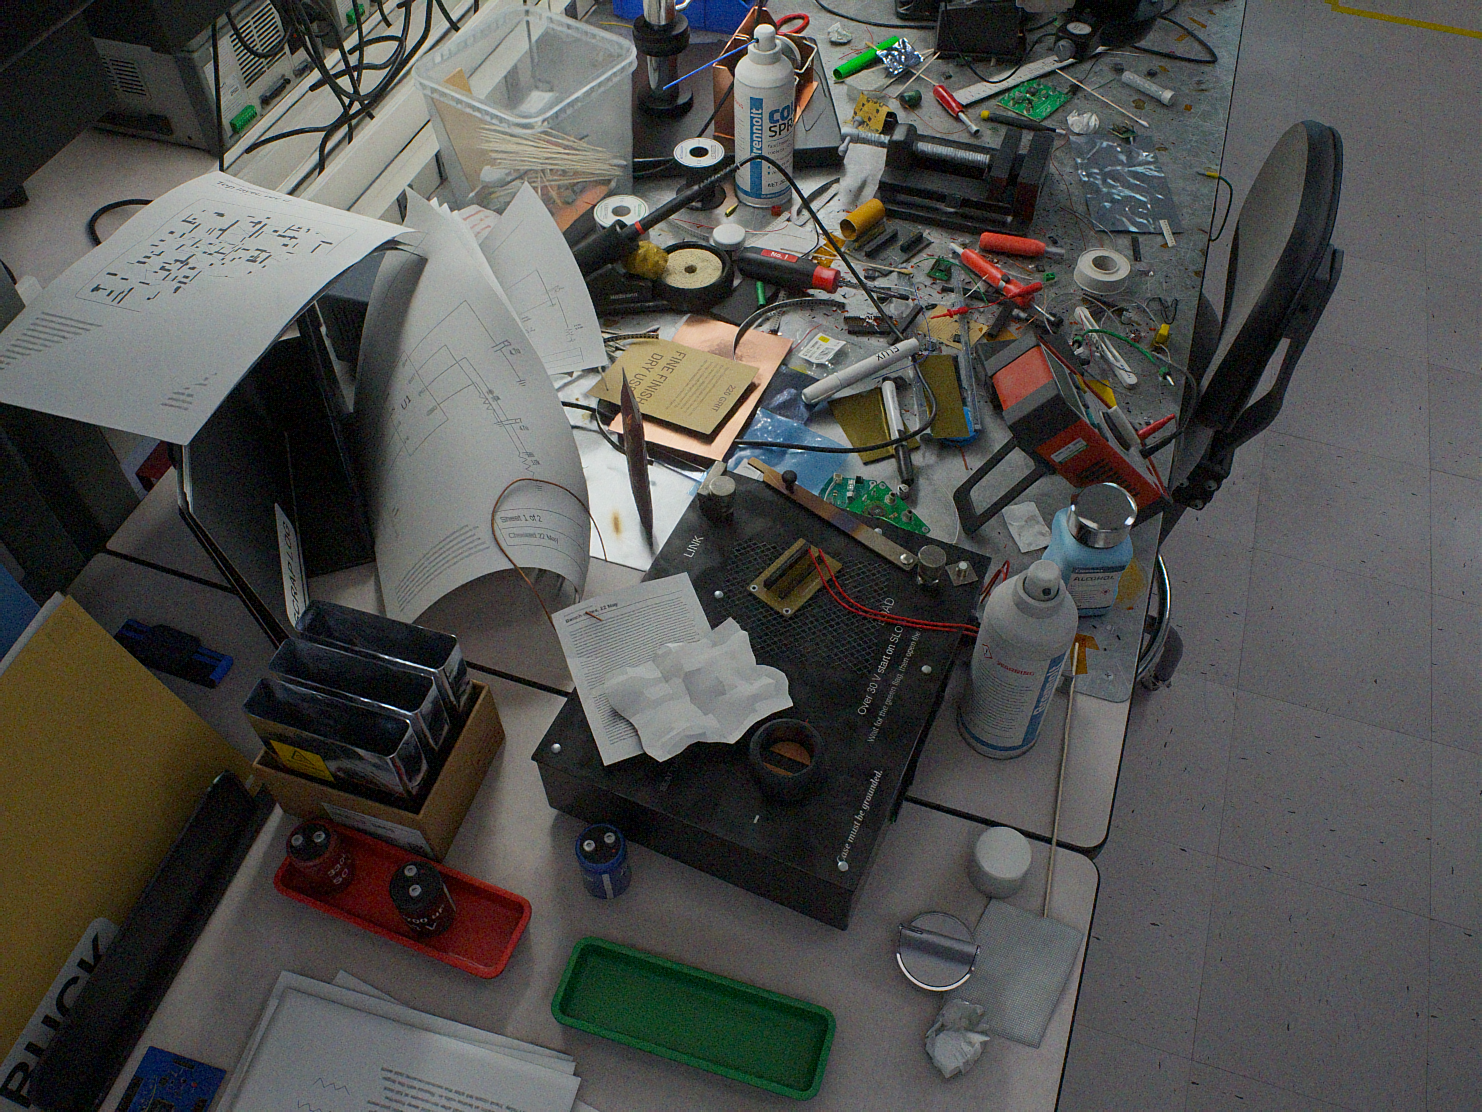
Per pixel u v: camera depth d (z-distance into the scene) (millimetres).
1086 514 942
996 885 851
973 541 1072
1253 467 2218
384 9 1483
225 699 975
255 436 1019
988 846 857
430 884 817
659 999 822
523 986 831
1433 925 1679
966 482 1090
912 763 865
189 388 838
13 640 796
